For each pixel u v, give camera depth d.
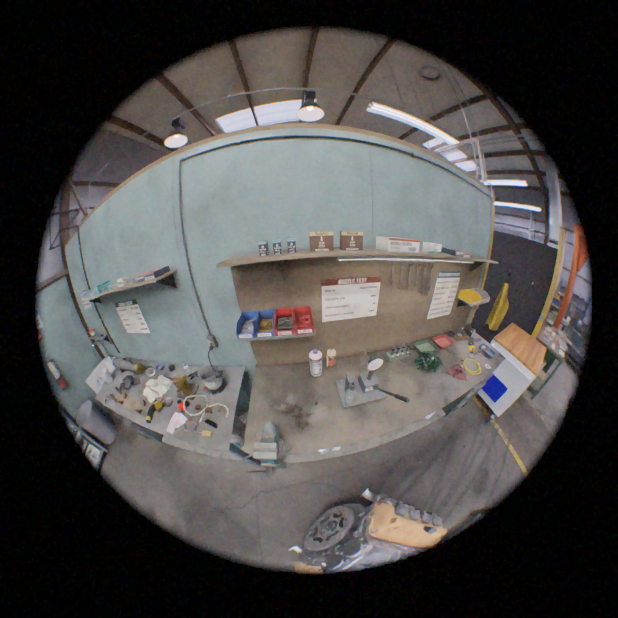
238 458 0.913
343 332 1.159
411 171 0.734
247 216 0.771
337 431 0.704
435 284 1.106
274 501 0.630
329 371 1.138
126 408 0.516
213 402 0.853
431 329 1.325
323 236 0.759
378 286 1.034
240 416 1.359
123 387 0.678
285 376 1.104
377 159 0.696
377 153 0.677
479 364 0.881
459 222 0.915
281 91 1.382
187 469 0.700
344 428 0.718
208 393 0.915
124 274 0.713
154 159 1.642
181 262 0.804
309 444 0.638
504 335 1.054
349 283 0.997
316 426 0.742
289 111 2.223
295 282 0.952
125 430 0.684
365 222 0.869
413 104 1.443
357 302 1.063
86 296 0.499
